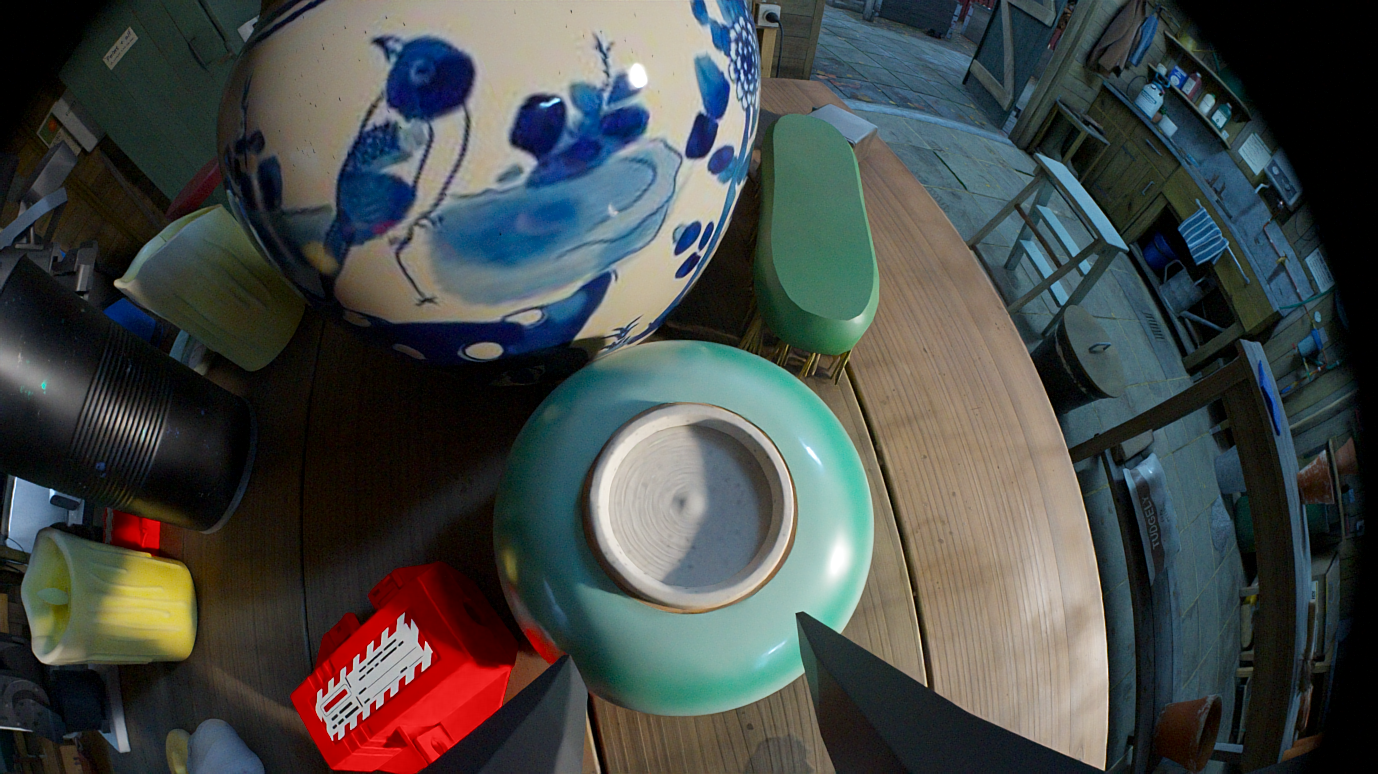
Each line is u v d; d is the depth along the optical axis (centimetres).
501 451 18.8
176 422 13.6
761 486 10.2
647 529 10.1
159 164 53.3
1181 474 87.0
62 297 5.0
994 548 16.2
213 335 16.6
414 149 5.7
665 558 9.9
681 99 6.9
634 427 10.2
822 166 16.3
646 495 10.3
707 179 9.6
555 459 10.7
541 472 10.8
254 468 19.7
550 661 10.9
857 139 20.0
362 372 20.6
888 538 16.7
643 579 9.4
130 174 57.1
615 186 8.1
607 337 14.5
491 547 17.7
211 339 16.9
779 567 9.7
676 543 10.0
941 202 123.1
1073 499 16.3
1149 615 56.4
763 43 84.1
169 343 24.9
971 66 142.2
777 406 10.7
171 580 16.1
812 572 9.7
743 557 9.8
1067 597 15.1
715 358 11.5
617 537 10.0
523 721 5.5
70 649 7.0
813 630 6.0
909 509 17.0
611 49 5.3
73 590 8.0
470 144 6.0
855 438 17.9
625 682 10.0
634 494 10.3
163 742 15.2
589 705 16.4
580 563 9.9
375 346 12.5
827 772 14.5
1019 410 17.8
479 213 7.4
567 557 10.0
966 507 16.8
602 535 9.7
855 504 10.5
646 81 6.2
